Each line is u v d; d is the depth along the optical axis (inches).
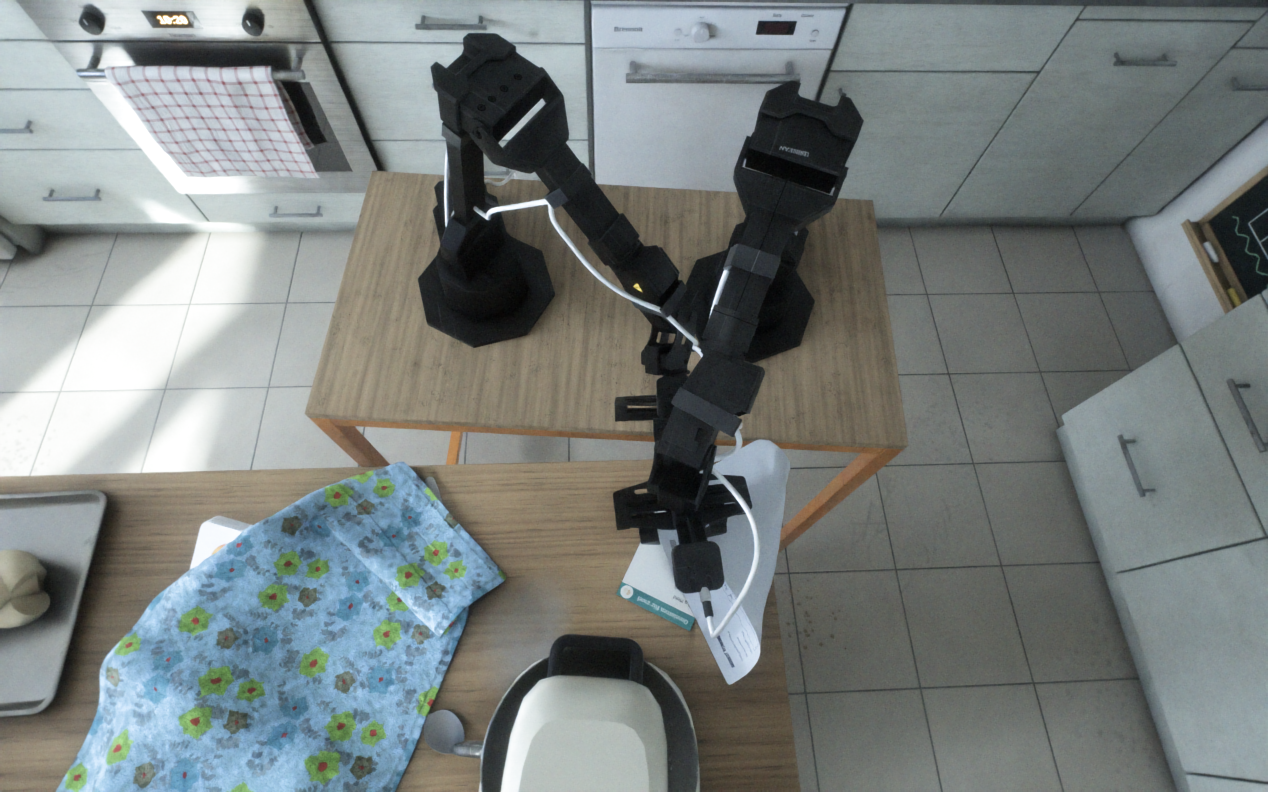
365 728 29.92
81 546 32.95
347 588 32.47
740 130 69.24
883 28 59.65
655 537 28.63
